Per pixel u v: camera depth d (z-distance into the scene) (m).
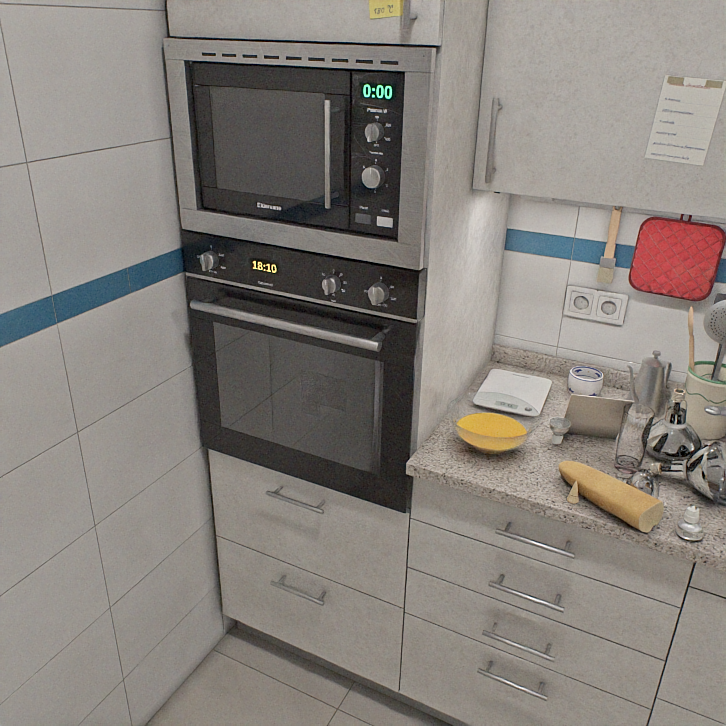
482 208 1.636
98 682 1.724
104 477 1.585
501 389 1.826
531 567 1.543
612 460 1.567
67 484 1.489
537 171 1.454
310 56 1.297
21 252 1.267
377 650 1.888
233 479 1.890
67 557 1.536
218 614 2.170
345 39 1.277
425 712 1.994
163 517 1.813
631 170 1.371
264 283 1.553
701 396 1.616
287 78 1.353
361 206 1.386
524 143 1.444
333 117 1.340
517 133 1.443
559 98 1.381
